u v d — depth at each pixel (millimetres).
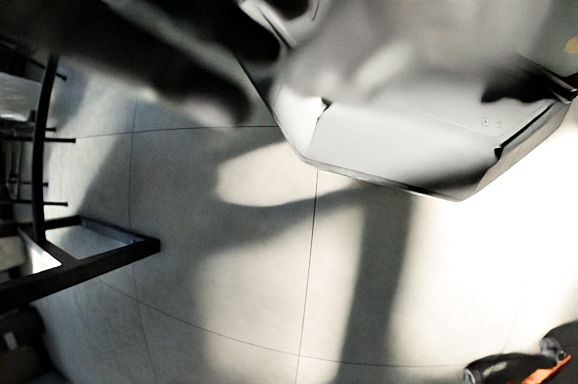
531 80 123
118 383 680
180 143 499
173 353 552
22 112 617
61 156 658
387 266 408
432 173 195
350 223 422
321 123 194
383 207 407
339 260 429
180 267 516
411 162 194
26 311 841
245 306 480
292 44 177
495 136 142
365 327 421
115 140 559
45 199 719
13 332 657
